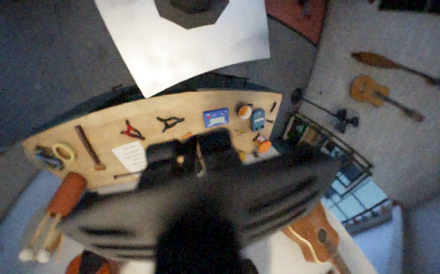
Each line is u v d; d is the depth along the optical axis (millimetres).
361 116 939
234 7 178
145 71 217
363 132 957
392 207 569
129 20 112
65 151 196
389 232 449
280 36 910
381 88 559
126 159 383
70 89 387
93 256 112
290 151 52
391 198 601
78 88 435
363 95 782
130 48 158
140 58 188
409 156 422
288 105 1778
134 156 396
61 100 367
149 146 56
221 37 235
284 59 1152
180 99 351
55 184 263
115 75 590
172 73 257
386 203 663
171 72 253
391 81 460
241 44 268
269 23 772
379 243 474
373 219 791
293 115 1757
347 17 525
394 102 472
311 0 570
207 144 59
